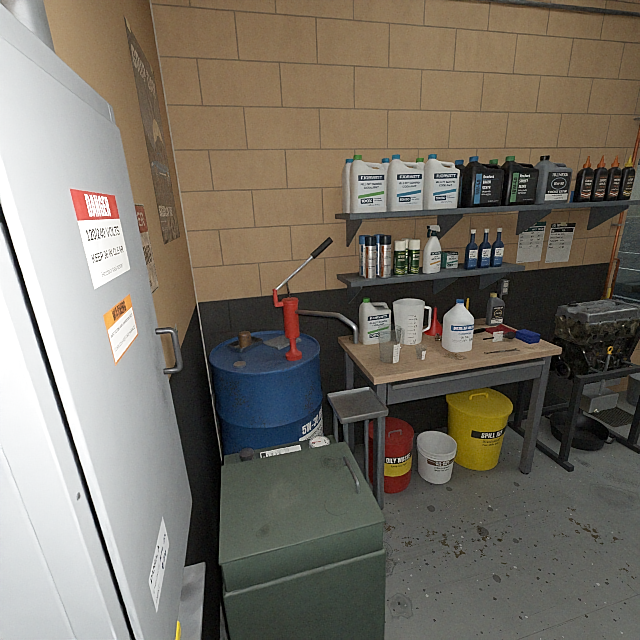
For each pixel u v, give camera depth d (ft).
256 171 6.249
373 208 6.006
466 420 7.298
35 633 0.949
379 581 3.632
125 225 1.488
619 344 7.590
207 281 6.598
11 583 0.888
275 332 6.932
